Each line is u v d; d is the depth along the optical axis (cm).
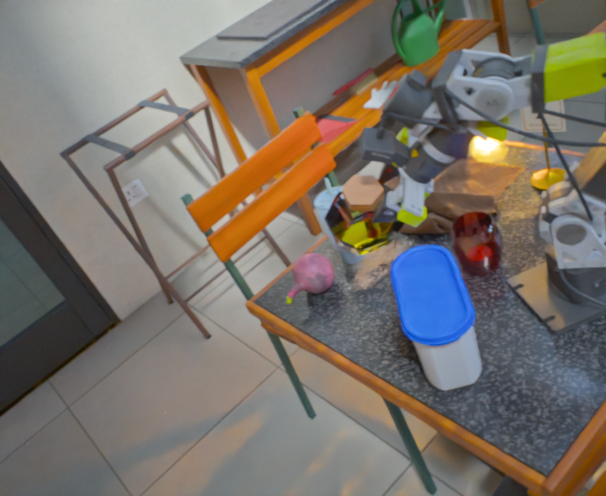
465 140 73.0
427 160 77.8
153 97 222.6
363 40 296.4
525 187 109.5
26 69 205.6
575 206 75.2
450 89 69.4
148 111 237.2
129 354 235.9
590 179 72.7
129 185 239.9
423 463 142.8
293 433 178.8
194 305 246.2
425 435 163.0
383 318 96.1
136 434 200.9
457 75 72.5
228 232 140.4
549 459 69.3
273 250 257.3
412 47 280.4
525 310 87.4
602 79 64.2
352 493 157.2
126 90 229.4
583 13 307.2
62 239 230.0
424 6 341.1
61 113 216.8
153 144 242.4
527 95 68.2
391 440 165.5
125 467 191.3
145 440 197.3
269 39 212.7
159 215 253.1
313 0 228.0
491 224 104.8
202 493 173.5
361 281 105.0
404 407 83.6
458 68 73.7
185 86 244.1
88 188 211.2
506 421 74.8
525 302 87.8
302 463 169.6
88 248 237.6
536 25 197.7
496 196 110.1
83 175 210.6
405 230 110.4
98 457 198.7
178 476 181.2
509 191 110.2
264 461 174.6
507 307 89.0
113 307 251.7
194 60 229.2
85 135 224.4
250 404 193.7
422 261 85.4
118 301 252.4
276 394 193.1
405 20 285.1
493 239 101.6
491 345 84.6
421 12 281.9
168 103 226.6
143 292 258.7
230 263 143.2
